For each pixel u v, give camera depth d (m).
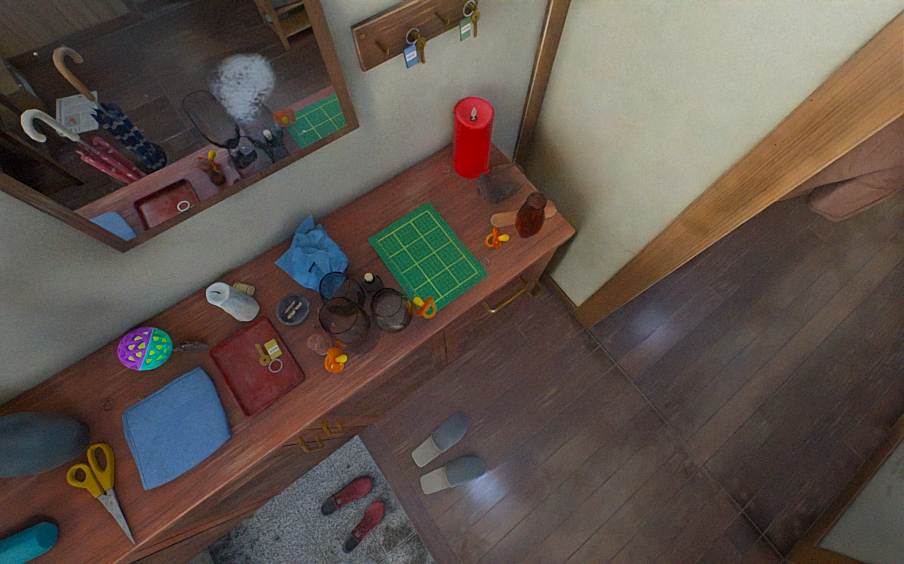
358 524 1.568
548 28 0.887
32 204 0.503
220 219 0.742
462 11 0.697
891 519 1.335
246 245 0.844
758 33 0.614
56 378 0.781
